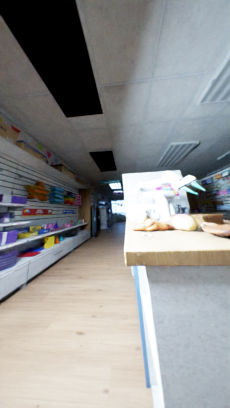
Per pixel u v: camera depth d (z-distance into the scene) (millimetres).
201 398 152
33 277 1243
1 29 812
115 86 1213
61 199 2183
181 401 152
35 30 791
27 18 742
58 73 1038
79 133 1898
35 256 1269
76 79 1091
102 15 773
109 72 1089
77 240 2266
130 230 417
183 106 1484
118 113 1547
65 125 1714
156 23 816
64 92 1202
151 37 881
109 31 842
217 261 187
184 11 771
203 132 2011
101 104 1351
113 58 991
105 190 6880
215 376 156
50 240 1615
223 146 2502
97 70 1070
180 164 3400
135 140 2152
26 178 1608
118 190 7059
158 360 166
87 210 3261
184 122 1759
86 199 3362
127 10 758
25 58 967
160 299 186
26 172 1656
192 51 969
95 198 5331
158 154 2732
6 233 1040
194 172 4210
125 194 1484
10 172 1419
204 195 3210
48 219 2017
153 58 1003
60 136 1951
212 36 889
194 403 151
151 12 770
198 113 1604
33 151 1481
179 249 198
